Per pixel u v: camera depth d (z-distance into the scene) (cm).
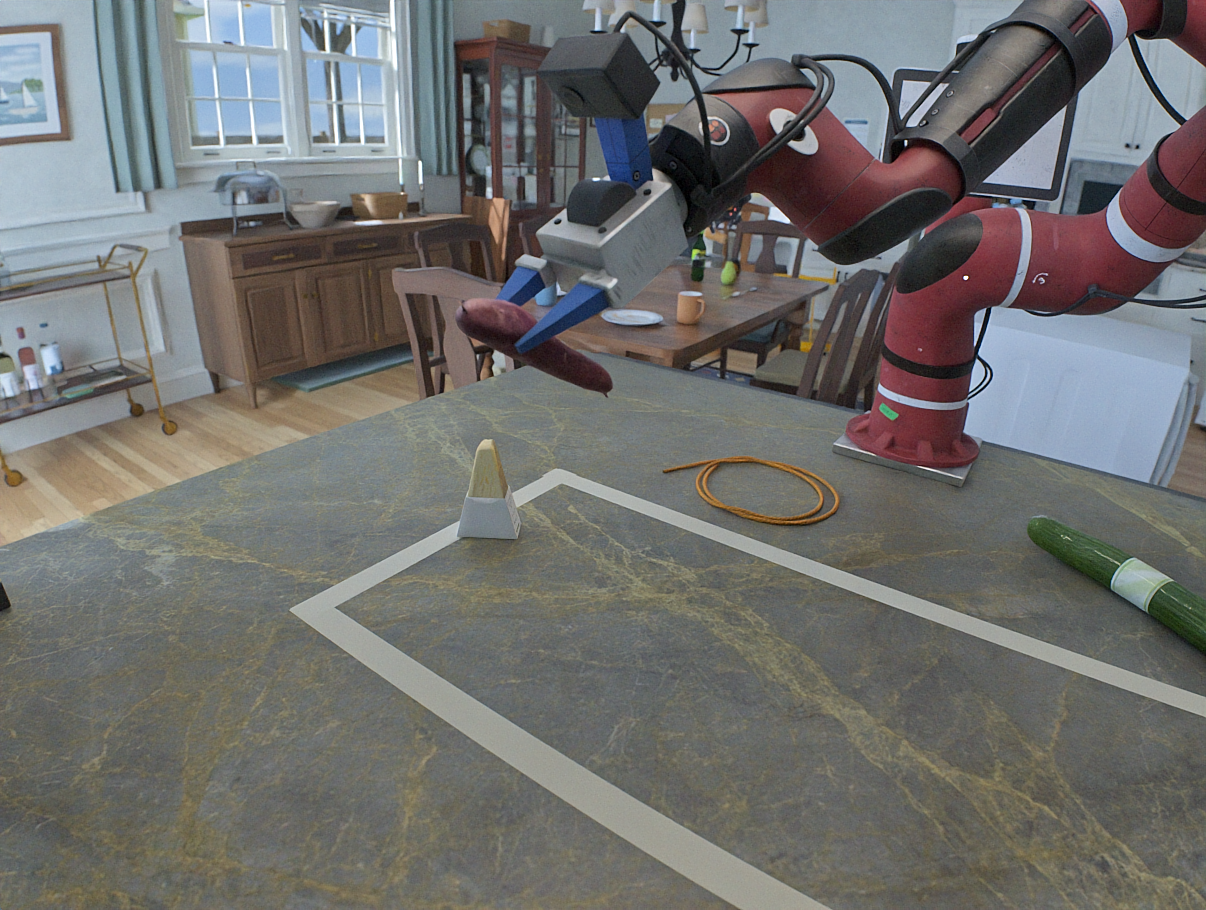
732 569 75.5
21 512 240.6
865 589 72.5
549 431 111.2
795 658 62.1
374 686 57.1
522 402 123.8
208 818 43.8
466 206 484.3
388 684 57.4
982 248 82.3
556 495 90.5
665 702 56.7
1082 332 194.7
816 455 105.5
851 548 80.3
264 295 333.8
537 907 39.9
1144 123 372.7
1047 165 85.5
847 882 41.5
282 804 45.6
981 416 205.8
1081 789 47.5
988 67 51.0
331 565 73.6
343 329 379.5
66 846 40.0
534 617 66.6
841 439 107.7
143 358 334.3
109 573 69.8
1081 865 41.4
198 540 77.0
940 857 43.0
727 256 563.2
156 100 297.8
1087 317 218.0
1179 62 348.1
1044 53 49.6
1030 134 52.5
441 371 298.6
